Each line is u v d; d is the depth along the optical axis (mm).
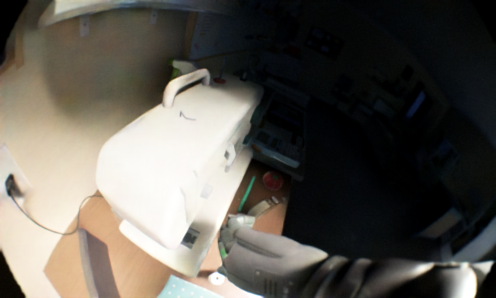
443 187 1132
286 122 839
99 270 145
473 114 1102
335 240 1221
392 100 3284
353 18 2526
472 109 1056
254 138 601
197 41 459
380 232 1401
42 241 101
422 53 1791
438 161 2535
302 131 827
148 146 135
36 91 81
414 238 1434
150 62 348
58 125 156
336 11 2581
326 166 1983
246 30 785
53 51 84
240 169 409
